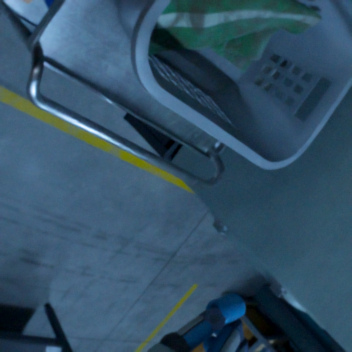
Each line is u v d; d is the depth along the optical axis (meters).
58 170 1.659
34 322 2.094
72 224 1.861
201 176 1.332
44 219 1.756
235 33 0.803
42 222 1.759
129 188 1.928
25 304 1.980
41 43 0.651
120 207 1.964
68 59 0.697
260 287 3.313
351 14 0.673
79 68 0.719
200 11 0.739
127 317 2.529
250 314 3.019
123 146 0.763
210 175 1.309
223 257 2.714
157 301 2.599
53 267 1.945
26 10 1.088
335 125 1.070
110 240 2.053
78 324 2.308
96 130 0.711
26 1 0.447
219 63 0.879
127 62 0.766
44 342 1.789
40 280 1.945
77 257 1.995
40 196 1.679
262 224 1.130
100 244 2.031
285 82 1.227
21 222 1.695
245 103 0.898
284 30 0.869
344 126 1.050
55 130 1.549
